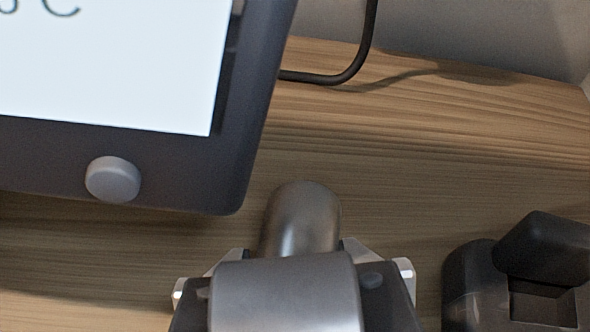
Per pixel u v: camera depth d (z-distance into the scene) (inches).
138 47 3.67
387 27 16.08
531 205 13.39
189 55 3.76
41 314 8.59
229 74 3.95
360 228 11.57
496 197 13.21
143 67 3.82
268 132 12.57
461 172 13.41
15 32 3.43
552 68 18.28
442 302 10.65
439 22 16.05
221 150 4.65
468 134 14.40
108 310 9.04
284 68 14.06
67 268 9.29
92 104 4.07
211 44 3.70
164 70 3.86
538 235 9.19
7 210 9.60
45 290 8.89
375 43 16.63
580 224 9.59
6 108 4.02
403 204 12.28
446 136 14.09
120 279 9.48
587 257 9.46
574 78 18.87
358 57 13.27
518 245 9.62
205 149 4.63
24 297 8.68
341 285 4.01
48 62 3.69
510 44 17.07
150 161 4.72
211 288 4.13
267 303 3.95
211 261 10.22
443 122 14.41
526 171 14.16
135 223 10.28
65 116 4.15
